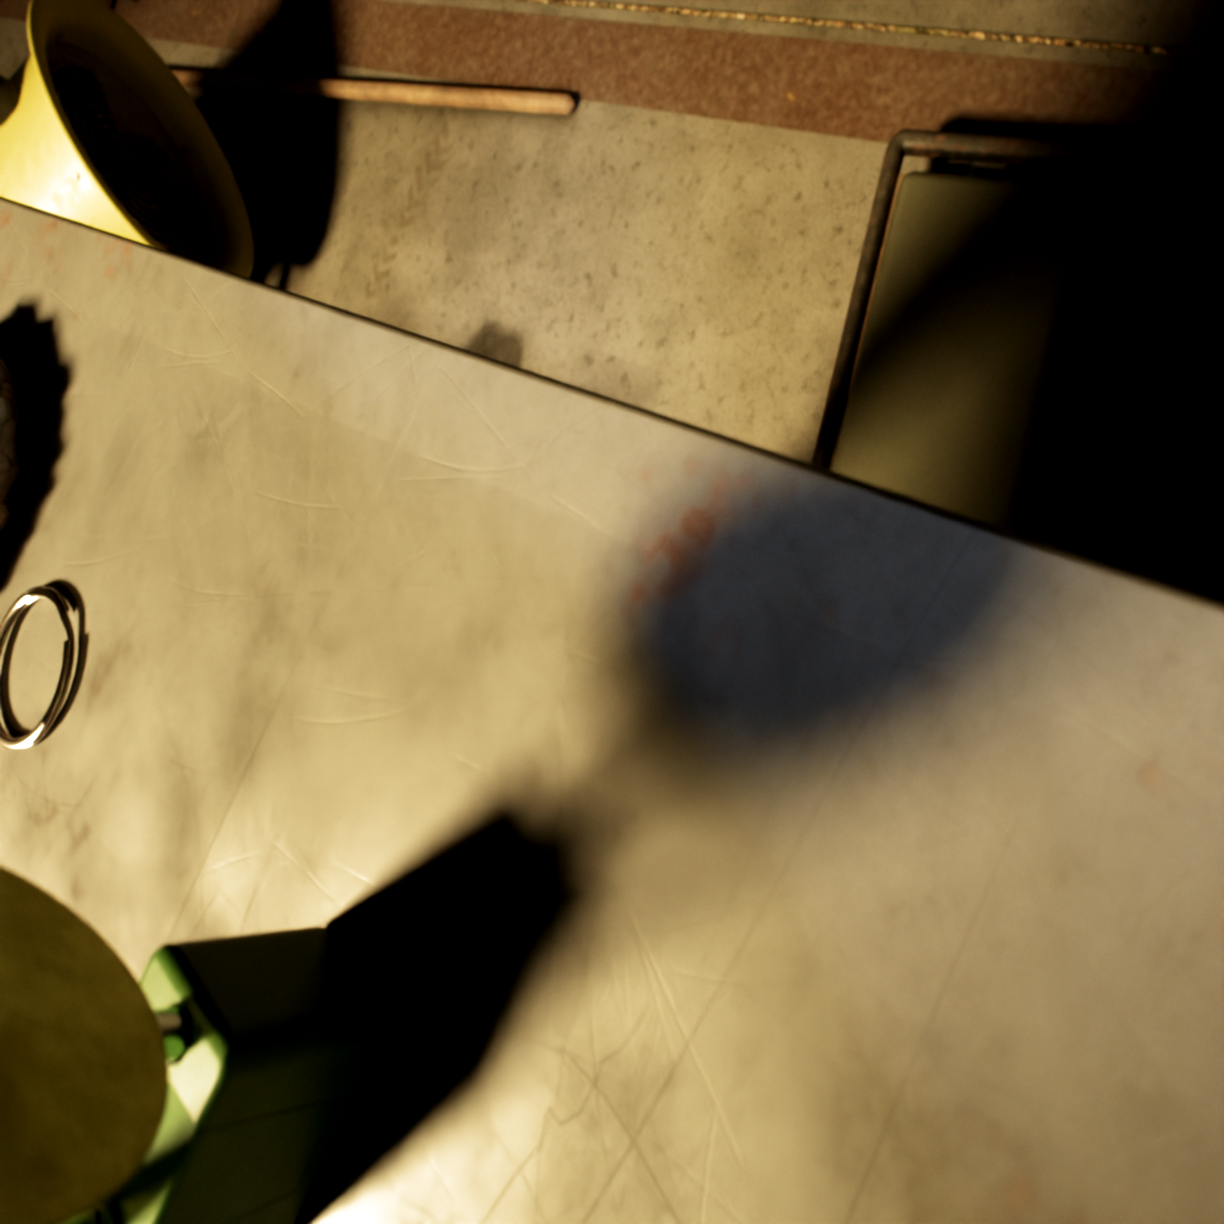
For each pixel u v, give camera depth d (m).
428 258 1.329
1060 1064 0.116
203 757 0.190
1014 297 0.842
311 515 0.190
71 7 1.217
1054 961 0.118
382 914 0.164
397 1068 0.157
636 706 0.150
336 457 0.190
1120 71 0.954
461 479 0.175
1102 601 0.124
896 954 0.127
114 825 0.198
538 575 0.163
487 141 1.323
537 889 0.152
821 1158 0.126
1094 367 0.818
